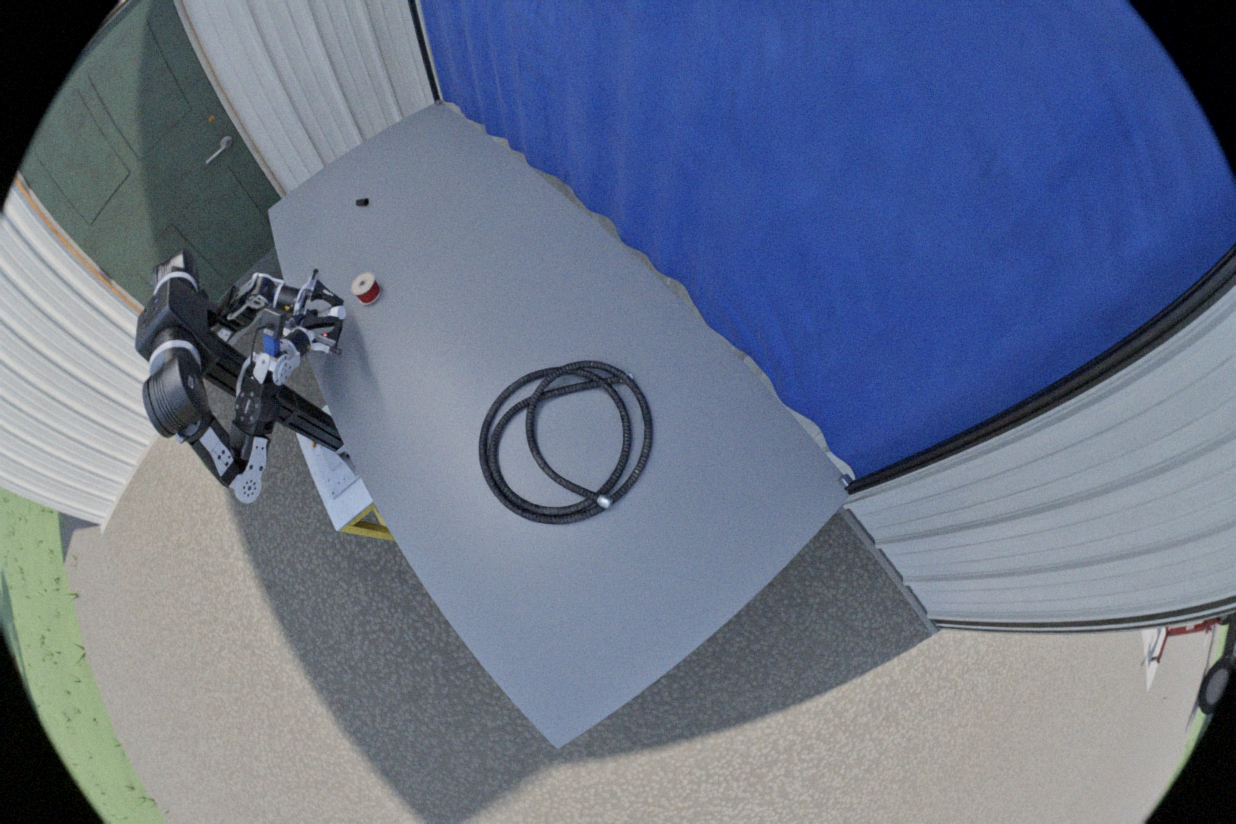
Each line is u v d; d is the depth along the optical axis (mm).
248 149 1046
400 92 1418
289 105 1035
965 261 331
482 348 819
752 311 717
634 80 519
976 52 163
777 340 725
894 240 400
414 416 769
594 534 716
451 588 672
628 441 754
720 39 367
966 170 262
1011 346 326
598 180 841
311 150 1313
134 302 956
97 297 709
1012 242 269
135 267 863
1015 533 805
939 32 175
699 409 795
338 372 793
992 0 103
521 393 792
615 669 641
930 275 381
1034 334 290
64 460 749
